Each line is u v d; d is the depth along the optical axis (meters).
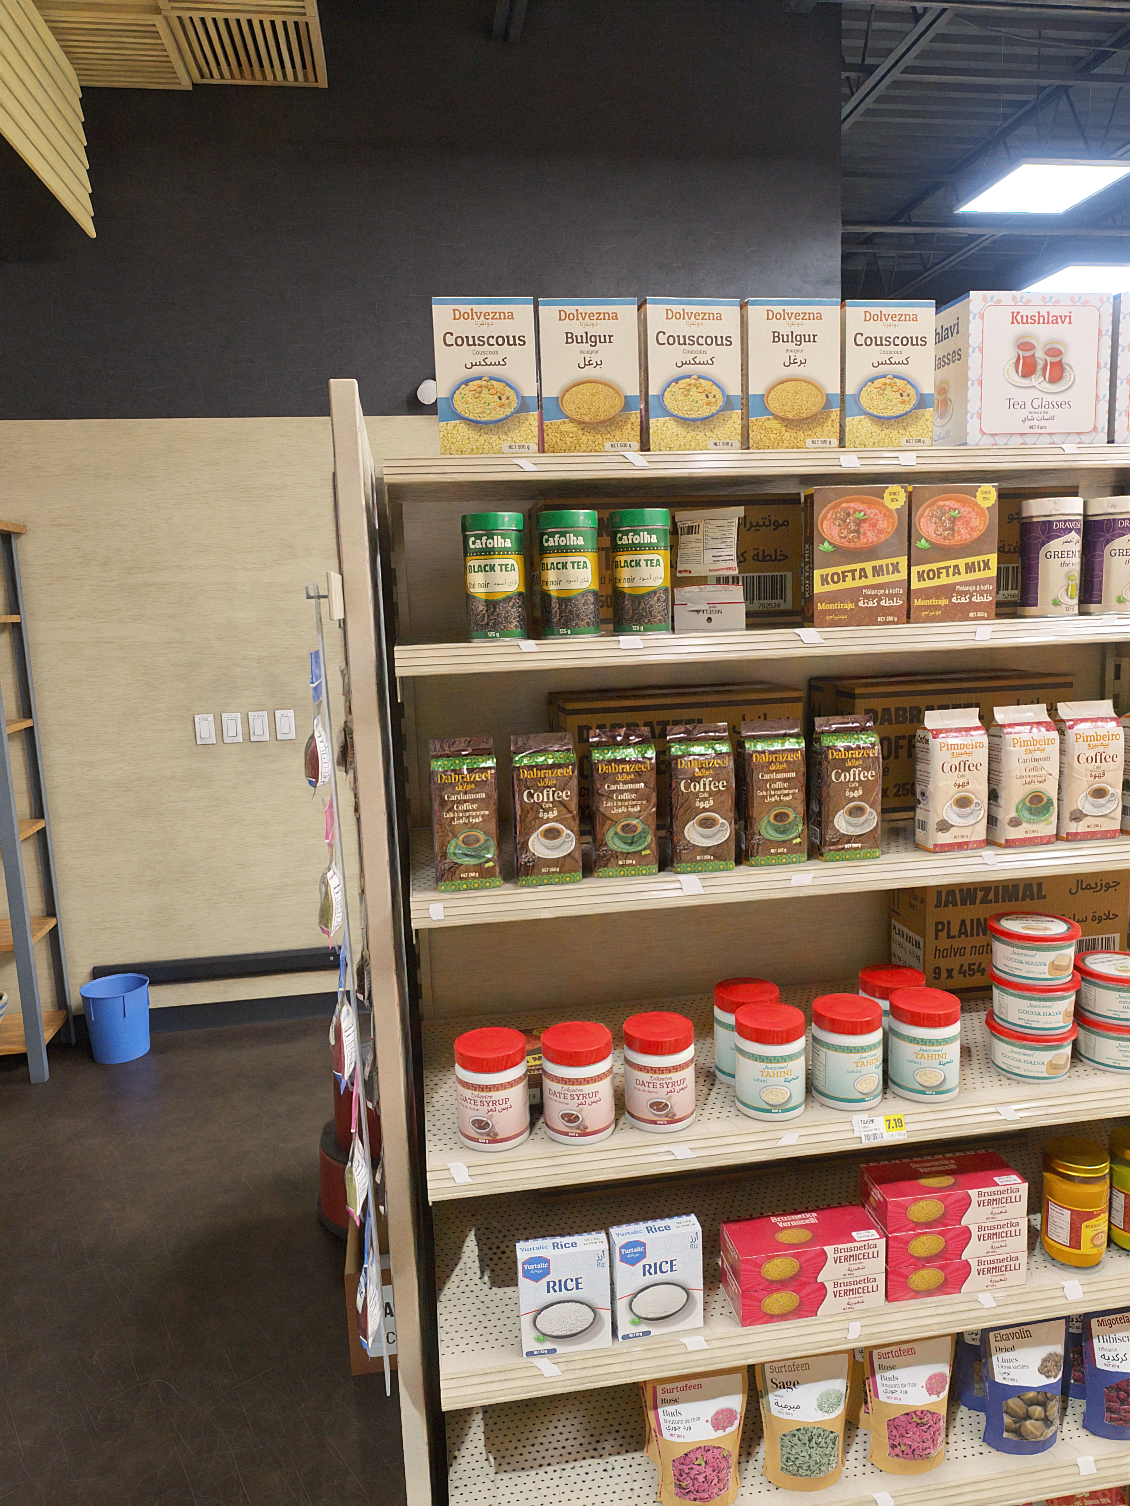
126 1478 1.979
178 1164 3.096
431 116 3.740
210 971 4.051
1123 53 5.068
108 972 3.990
